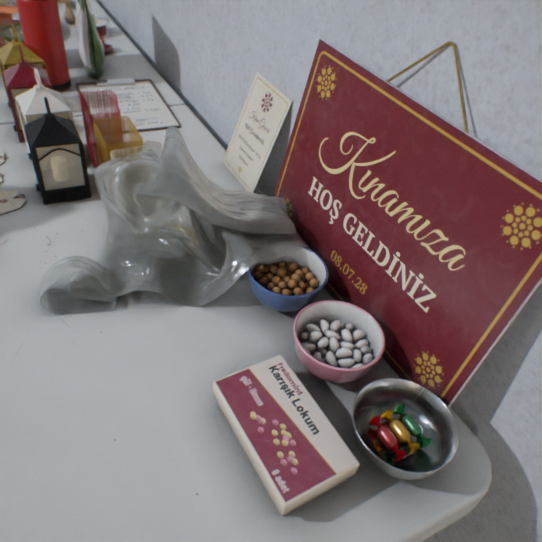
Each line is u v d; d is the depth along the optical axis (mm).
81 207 781
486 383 572
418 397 549
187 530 455
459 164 503
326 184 676
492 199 477
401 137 560
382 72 593
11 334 592
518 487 571
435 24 512
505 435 567
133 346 597
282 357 564
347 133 631
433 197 533
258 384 534
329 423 510
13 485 468
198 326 630
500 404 562
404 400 557
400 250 580
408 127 550
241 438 499
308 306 601
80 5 1052
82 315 624
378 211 602
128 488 477
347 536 466
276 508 477
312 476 467
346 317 621
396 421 520
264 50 811
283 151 837
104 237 735
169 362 586
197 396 556
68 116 812
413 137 546
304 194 719
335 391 581
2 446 494
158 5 1170
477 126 498
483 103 486
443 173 519
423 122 533
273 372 548
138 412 535
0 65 949
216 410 546
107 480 480
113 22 1397
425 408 548
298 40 723
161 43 1216
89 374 563
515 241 463
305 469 471
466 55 490
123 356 585
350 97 620
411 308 576
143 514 461
